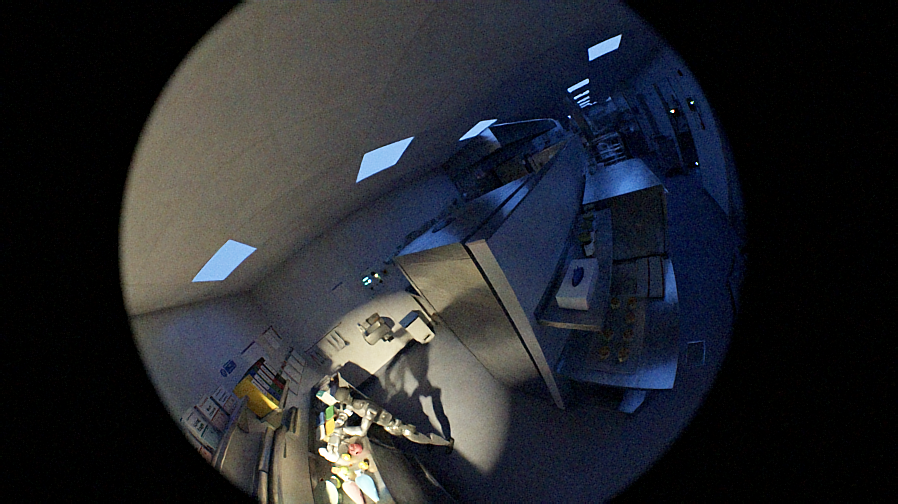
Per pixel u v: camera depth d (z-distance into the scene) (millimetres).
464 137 2613
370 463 519
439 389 1889
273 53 152
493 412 1241
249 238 966
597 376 472
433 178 3855
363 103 711
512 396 1304
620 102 2683
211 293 830
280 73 245
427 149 2213
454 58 640
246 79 159
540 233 665
